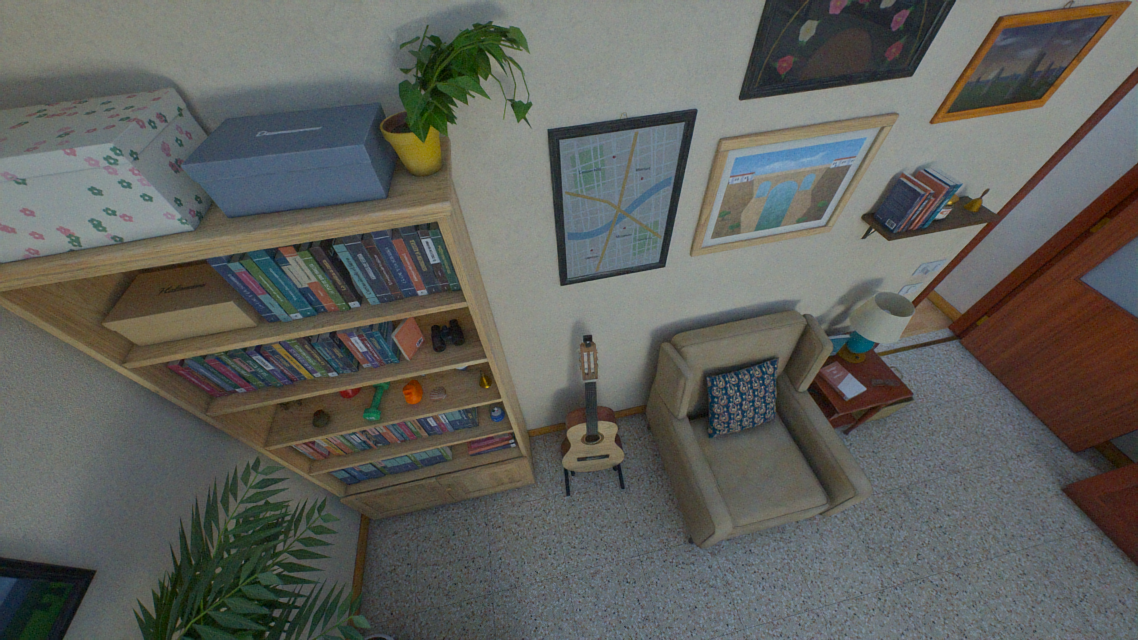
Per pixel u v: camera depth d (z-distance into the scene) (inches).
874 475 90.72
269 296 39.16
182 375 45.33
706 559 81.48
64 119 28.42
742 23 38.57
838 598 76.31
